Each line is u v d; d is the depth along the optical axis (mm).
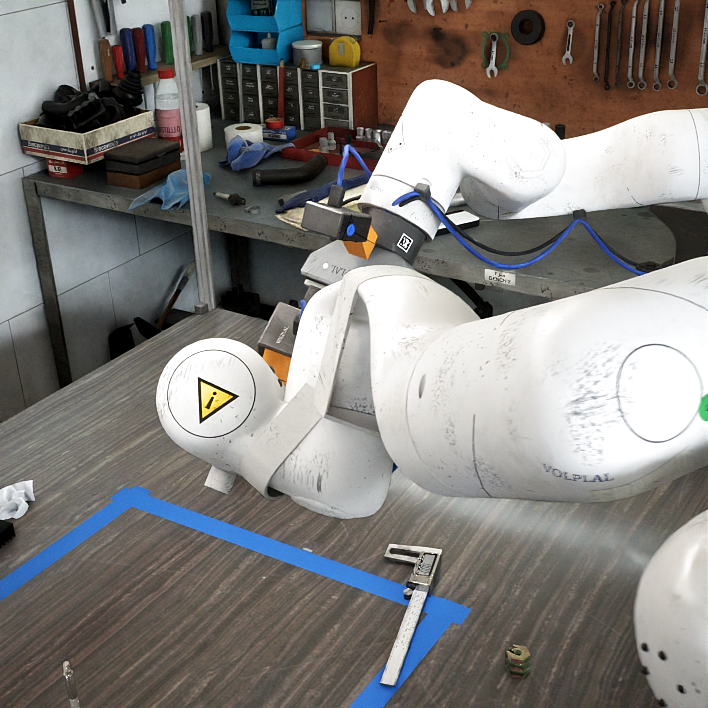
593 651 1153
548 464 416
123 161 2332
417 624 1200
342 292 626
